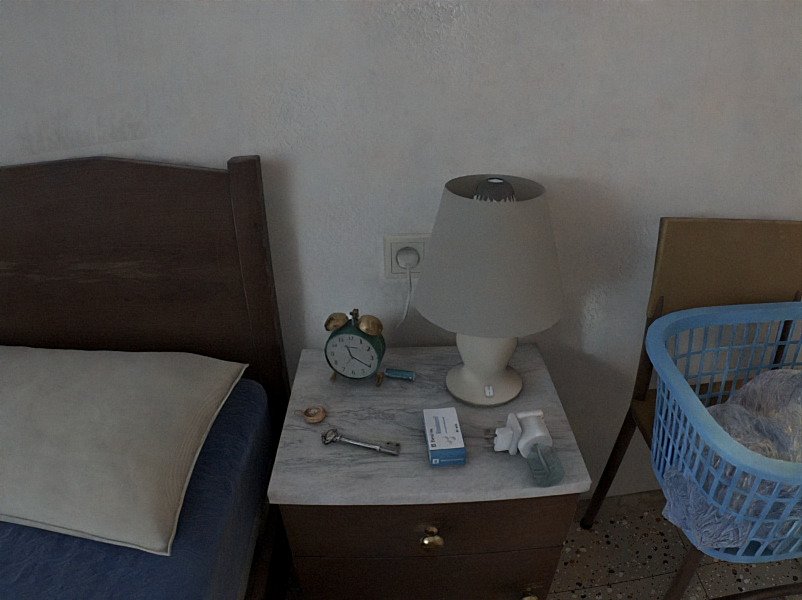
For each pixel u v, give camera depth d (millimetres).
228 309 918
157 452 639
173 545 606
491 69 791
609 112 818
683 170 860
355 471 708
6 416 635
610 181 871
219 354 959
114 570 560
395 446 744
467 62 786
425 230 908
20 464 574
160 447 648
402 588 781
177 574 566
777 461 493
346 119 824
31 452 589
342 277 945
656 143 840
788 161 847
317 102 810
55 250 860
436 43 773
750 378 996
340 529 709
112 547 594
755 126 820
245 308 917
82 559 569
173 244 862
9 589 517
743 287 885
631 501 1218
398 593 788
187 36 754
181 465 654
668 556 1097
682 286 881
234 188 814
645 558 1104
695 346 1026
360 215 895
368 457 733
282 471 707
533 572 772
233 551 695
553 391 853
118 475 586
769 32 743
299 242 914
